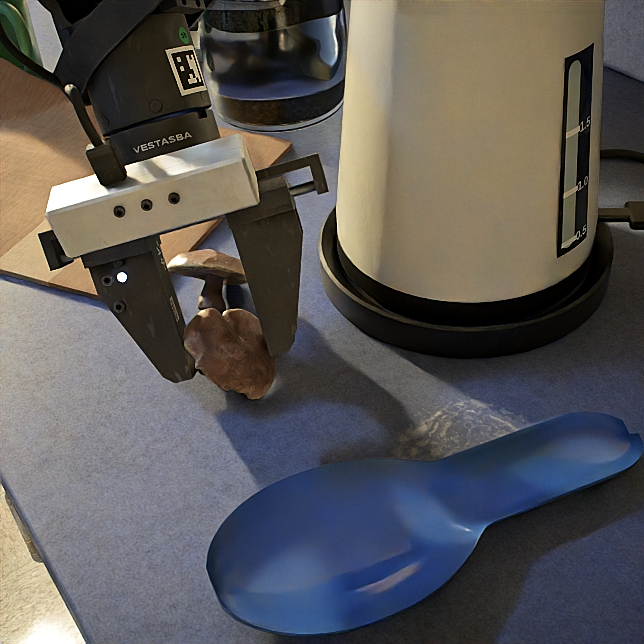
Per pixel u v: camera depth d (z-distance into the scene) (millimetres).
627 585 389
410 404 478
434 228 467
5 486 458
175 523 428
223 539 401
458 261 474
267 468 450
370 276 512
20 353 528
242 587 384
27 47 738
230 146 388
